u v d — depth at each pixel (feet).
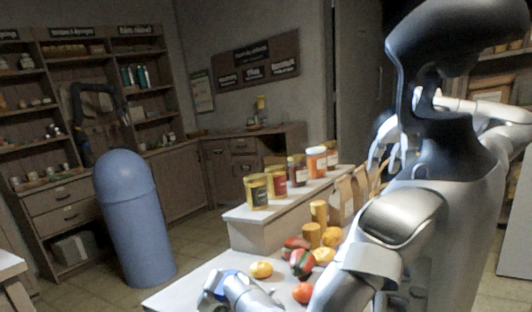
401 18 14.966
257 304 1.603
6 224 8.765
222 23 11.931
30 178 10.330
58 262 11.490
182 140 13.117
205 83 13.445
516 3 1.148
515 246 6.487
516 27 1.155
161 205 12.889
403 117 1.475
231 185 13.445
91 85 9.944
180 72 13.731
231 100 13.133
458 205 1.340
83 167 11.703
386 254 1.278
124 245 8.904
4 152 9.383
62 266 11.200
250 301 1.656
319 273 3.355
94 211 11.042
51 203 10.048
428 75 1.563
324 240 3.660
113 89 9.933
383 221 1.316
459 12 1.193
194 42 13.042
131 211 8.446
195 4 12.288
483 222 1.435
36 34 9.327
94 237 11.522
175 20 13.082
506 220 8.273
